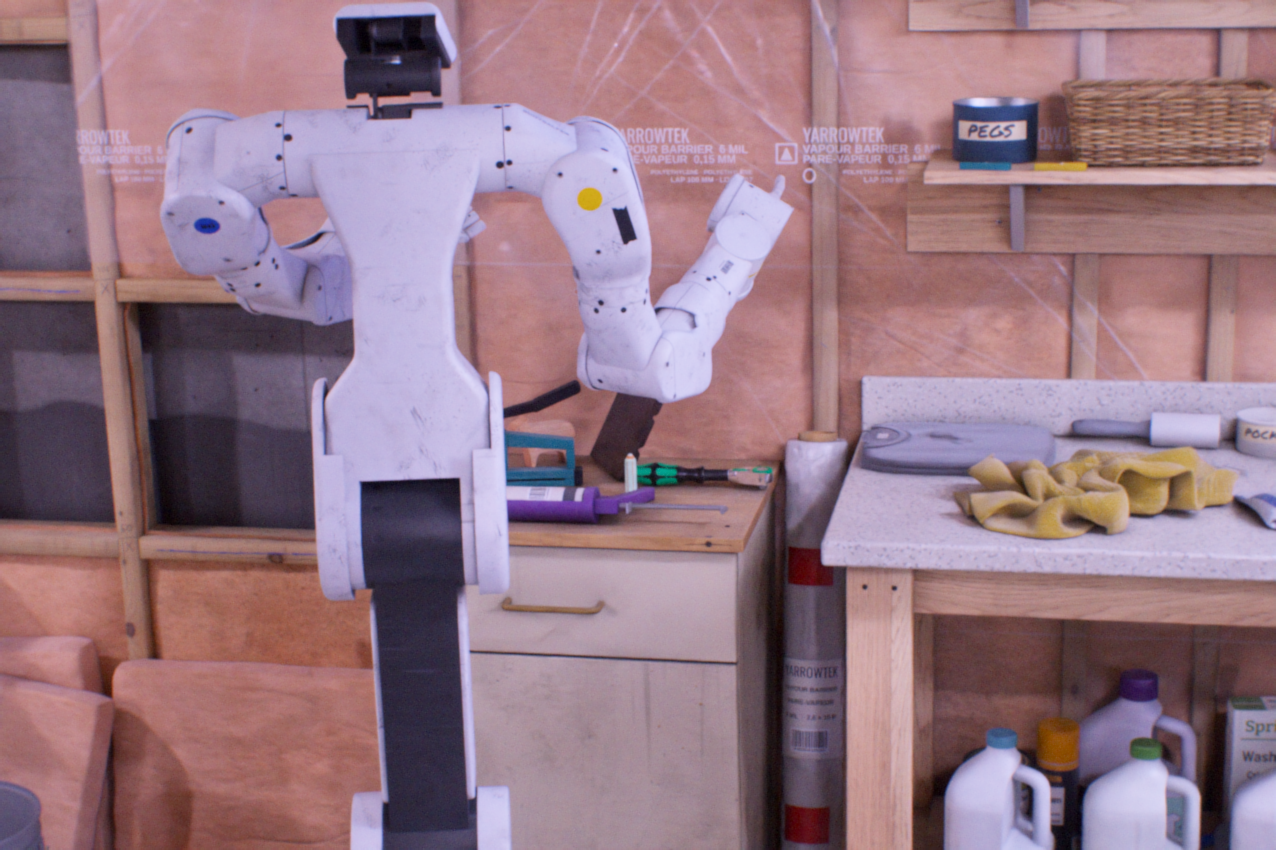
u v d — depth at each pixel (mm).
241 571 3785
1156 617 2930
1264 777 3039
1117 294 3360
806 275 3452
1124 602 2933
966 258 3386
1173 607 2922
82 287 3684
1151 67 3261
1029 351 3402
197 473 3862
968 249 3359
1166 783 3053
